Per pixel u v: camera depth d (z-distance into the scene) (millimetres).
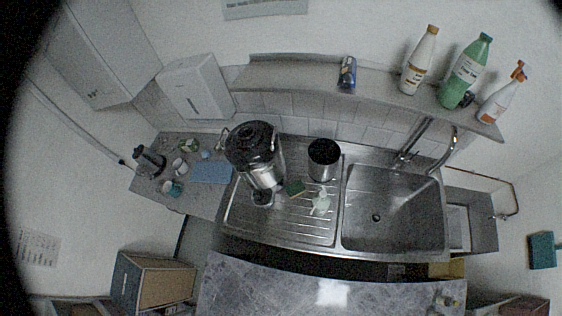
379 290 701
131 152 901
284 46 495
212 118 719
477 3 177
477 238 1110
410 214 1140
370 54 466
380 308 658
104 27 202
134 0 235
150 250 1125
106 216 705
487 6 166
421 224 972
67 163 400
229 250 1548
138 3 253
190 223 1667
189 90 559
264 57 531
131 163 915
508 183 801
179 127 1051
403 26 345
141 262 879
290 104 747
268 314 664
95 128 564
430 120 580
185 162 921
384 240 1072
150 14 315
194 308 1168
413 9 286
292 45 488
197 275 1413
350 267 1465
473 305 866
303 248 739
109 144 697
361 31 400
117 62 326
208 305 667
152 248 1152
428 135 721
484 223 1064
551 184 429
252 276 750
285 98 717
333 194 857
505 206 852
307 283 736
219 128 997
